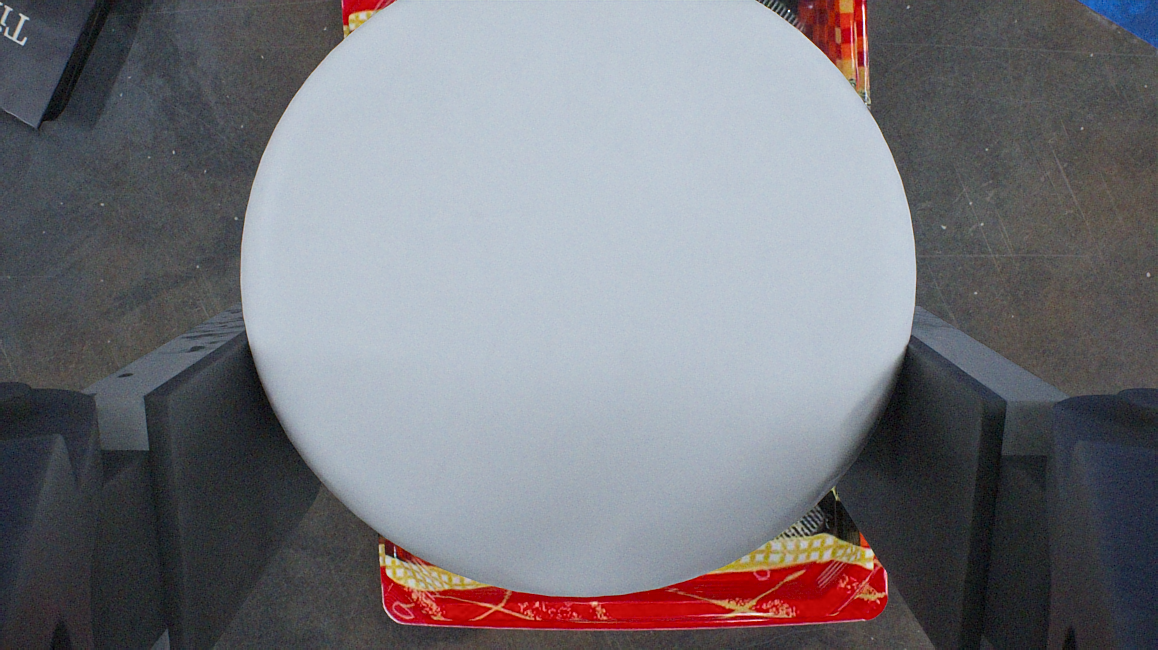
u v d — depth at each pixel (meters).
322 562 0.398
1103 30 0.348
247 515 0.083
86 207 0.400
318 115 0.085
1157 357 0.354
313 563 0.399
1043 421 0.067
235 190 0.392
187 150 0.393
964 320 0.361
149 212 0.397
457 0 0.088
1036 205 0.355
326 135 0.085
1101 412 0.061
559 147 0.085
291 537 0.399
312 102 0.086
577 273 0.082
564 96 0.086
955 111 0.356
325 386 0.079
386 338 0.080
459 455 0.078
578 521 0.077
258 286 0.081
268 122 0.388
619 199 0.084
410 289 0.081
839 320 0.082
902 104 0.358
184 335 0.084
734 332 0.081
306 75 0.385
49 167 0.401
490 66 0.087
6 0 0.382
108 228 0.399
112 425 0.067
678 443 0.079
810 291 0.082
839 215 0.084
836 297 0.082
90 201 0.399
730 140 0.086
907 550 0.083
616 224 0.083
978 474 0.068
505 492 0.077
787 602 0.341
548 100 0.086
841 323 0.082
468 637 0.393
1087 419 0.060
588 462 0.078
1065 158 0.353
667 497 0.078
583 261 0.082
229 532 0.079
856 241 0.084
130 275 0.400
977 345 0.082
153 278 0.398
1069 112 0.352
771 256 0.083
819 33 0.339
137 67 0.393
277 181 0.083
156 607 0.069
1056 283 0.356
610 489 0.078
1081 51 0.350
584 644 0.387
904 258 0.084
